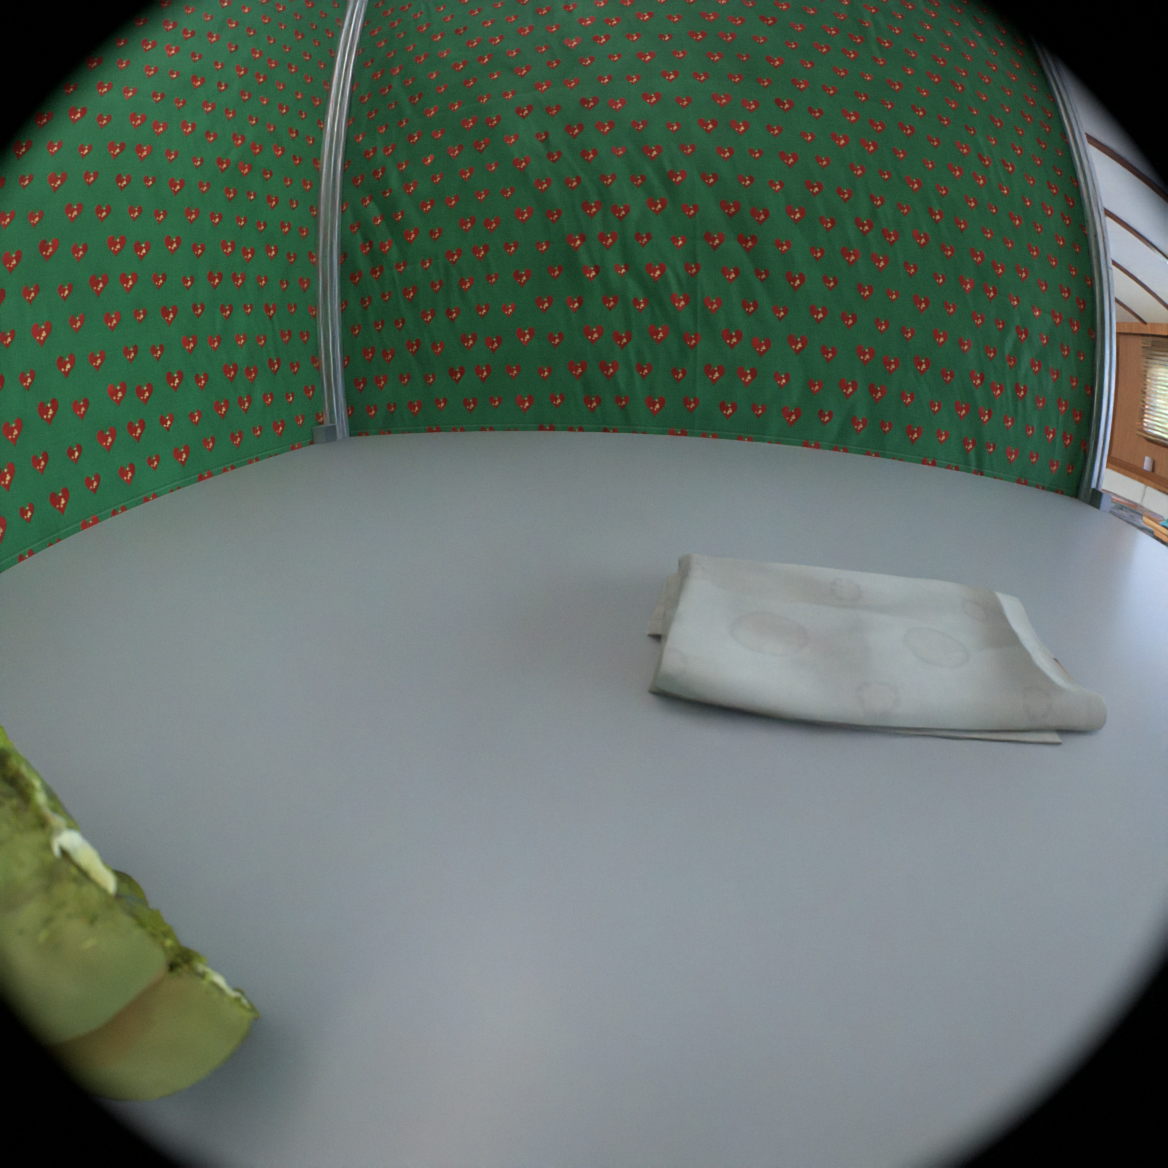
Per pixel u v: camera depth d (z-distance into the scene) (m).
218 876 0.065
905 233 0.395
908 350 0.460
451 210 0.528
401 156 0.500
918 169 0.344
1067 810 0.062
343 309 0.623
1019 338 0.392
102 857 0.057
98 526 0.320
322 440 0.657
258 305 0.495
